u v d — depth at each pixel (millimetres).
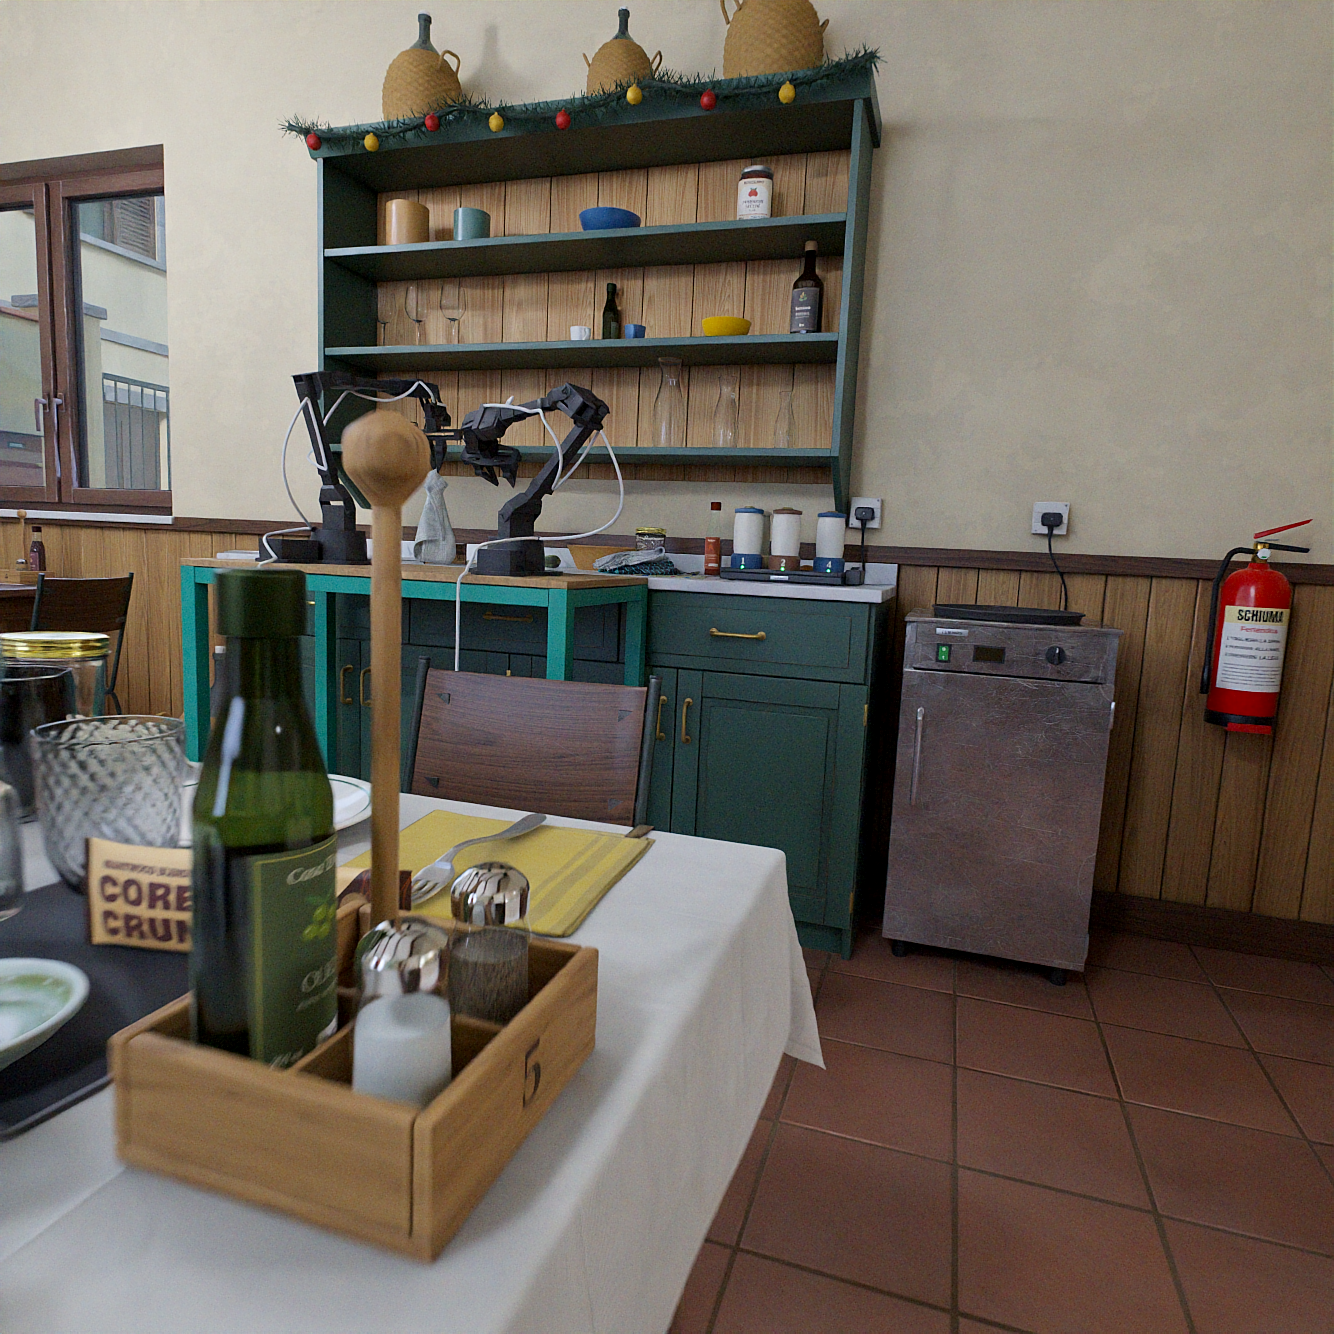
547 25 2629
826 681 2086
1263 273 2140
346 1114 283
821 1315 1140
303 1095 288
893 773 2543
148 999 427
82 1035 394
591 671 2258
